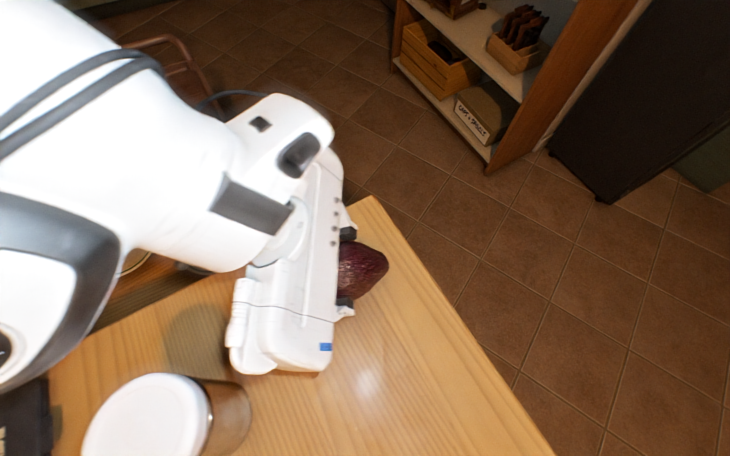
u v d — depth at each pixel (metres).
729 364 1.225
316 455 0.313
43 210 0.131
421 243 1.423
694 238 1.461
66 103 0.121
